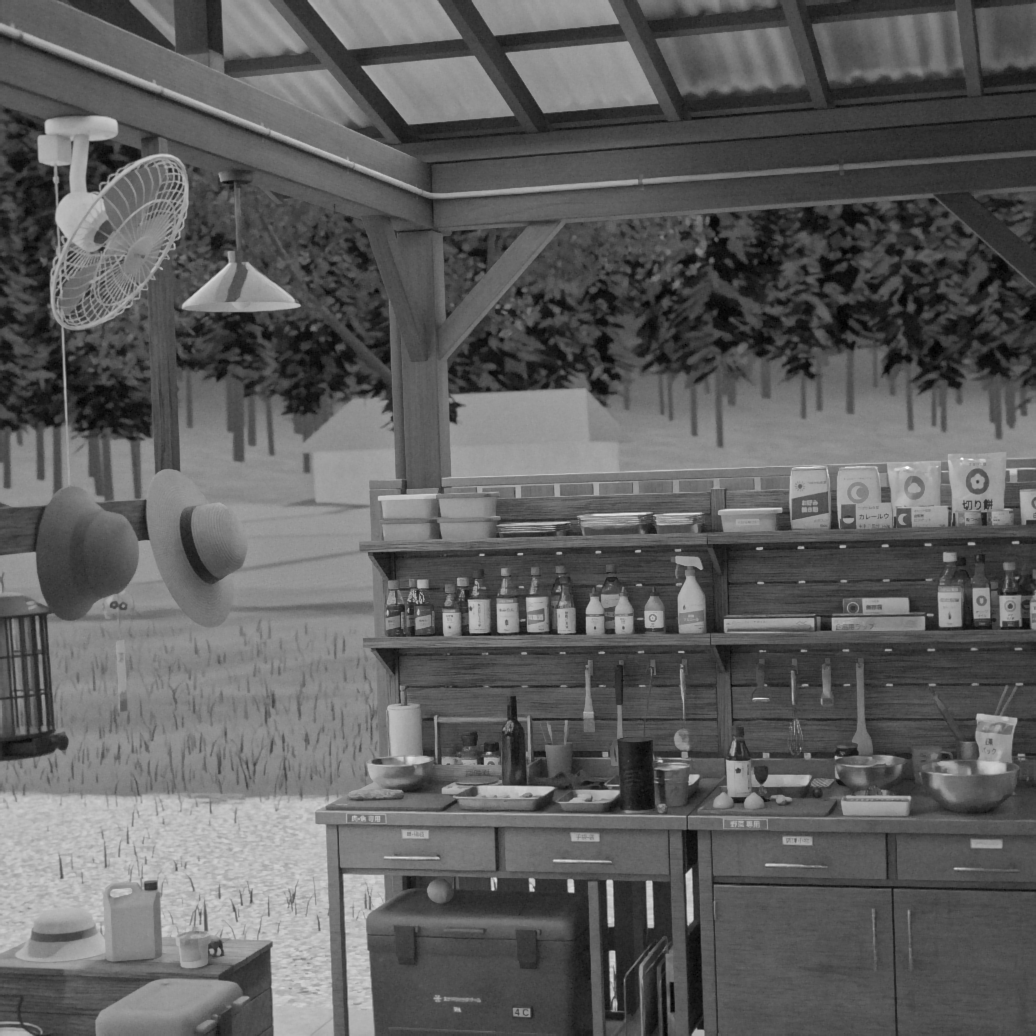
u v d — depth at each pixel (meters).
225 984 4.474
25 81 3.883
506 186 6.302
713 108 6.279
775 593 6.051
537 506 6.241
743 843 5.462
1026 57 5.942
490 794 5.845
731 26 5.699
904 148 5.968
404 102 6.431
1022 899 5.267
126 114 4.301
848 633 5.790
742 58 6.013
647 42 5.677
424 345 6.361
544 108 6.421
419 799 5.826
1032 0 5.488
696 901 6.202
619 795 5.592
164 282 4.464
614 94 6.317
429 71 6.194
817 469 5.931
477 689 6.318
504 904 5.879
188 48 4.781
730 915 5.479
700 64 6.085
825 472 5.924
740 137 6.095
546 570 6.242
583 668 6.222
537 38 5.851
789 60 6.005
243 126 4.887
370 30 5.919
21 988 5.824
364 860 5.761
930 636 5.728
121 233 4.193
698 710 6.129
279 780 11.539
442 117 6.540
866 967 5.384
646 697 6.172
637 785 5.540
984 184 5.909
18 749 3.647
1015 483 5.849
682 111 6.179
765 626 5.884
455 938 5.728
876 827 5.333
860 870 5.379
